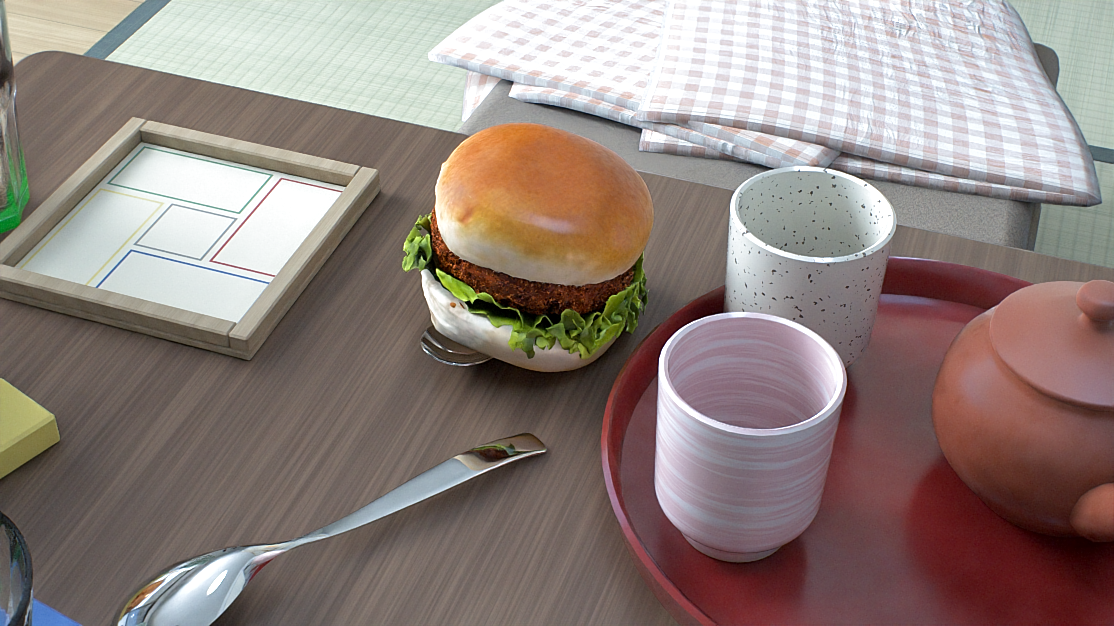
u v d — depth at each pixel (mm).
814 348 617
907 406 708
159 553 641
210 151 853
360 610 620
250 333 728
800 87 1255
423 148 875
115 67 937
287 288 755
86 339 744
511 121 1247
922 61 1318
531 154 703
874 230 699
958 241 815
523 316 707
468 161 704
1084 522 601
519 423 704
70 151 867
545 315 709
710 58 1285
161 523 654
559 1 1389
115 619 607
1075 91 1732
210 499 665
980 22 1371
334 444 692
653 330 720
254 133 884
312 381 724
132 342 743
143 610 601
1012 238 1138
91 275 774
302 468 680
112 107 902
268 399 714
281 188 834
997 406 615
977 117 1250
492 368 733
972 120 1245
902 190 1182
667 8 1366
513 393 719
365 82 1727
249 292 765
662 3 1387
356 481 675
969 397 625
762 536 610
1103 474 599
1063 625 612
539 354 700
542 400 716
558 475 679
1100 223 1541
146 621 598
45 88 917
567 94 1260
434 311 717
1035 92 1299
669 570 631
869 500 662
